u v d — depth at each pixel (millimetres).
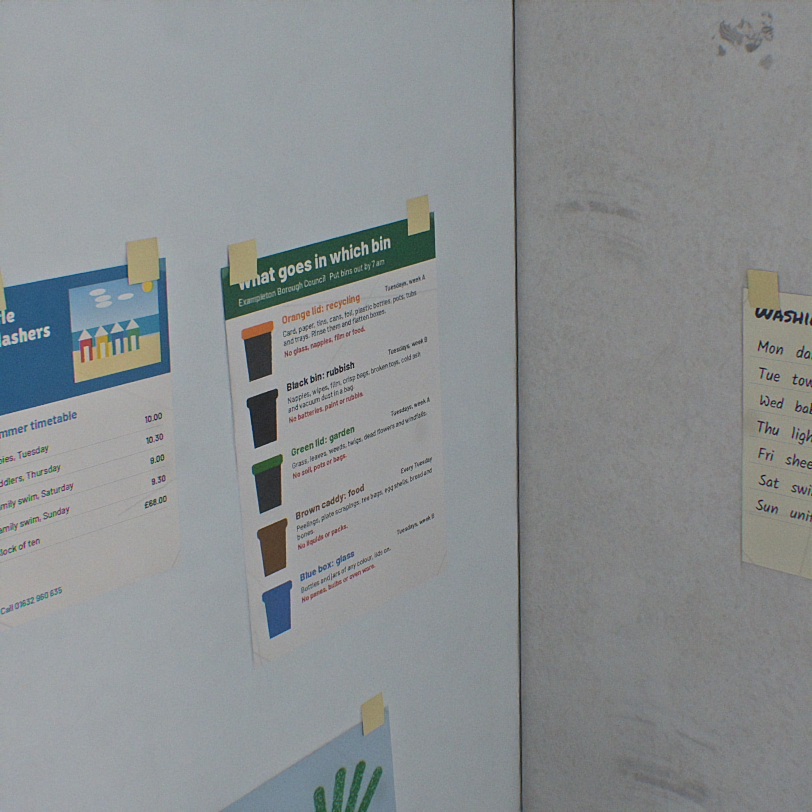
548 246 1195
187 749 1056
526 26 1158
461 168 1156
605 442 1203
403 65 1089
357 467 1131
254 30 981
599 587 1244
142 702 1017
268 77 998
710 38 1050
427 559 1212
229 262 1002
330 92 1041
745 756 1181
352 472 1128
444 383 1188
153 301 960
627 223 1137
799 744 1143
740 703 1172
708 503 1147
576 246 1176
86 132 901
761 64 1028
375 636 1183
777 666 1139
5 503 906
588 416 1209
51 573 941
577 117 1145
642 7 1082
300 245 1047
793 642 1124
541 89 1162
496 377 1235
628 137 1118
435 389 1180
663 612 1204
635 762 1264
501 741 1336
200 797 1074
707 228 1089
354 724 1184
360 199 1082
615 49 1107
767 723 1159
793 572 1108
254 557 1069
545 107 1164
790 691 1137
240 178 996
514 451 1272
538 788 1353
